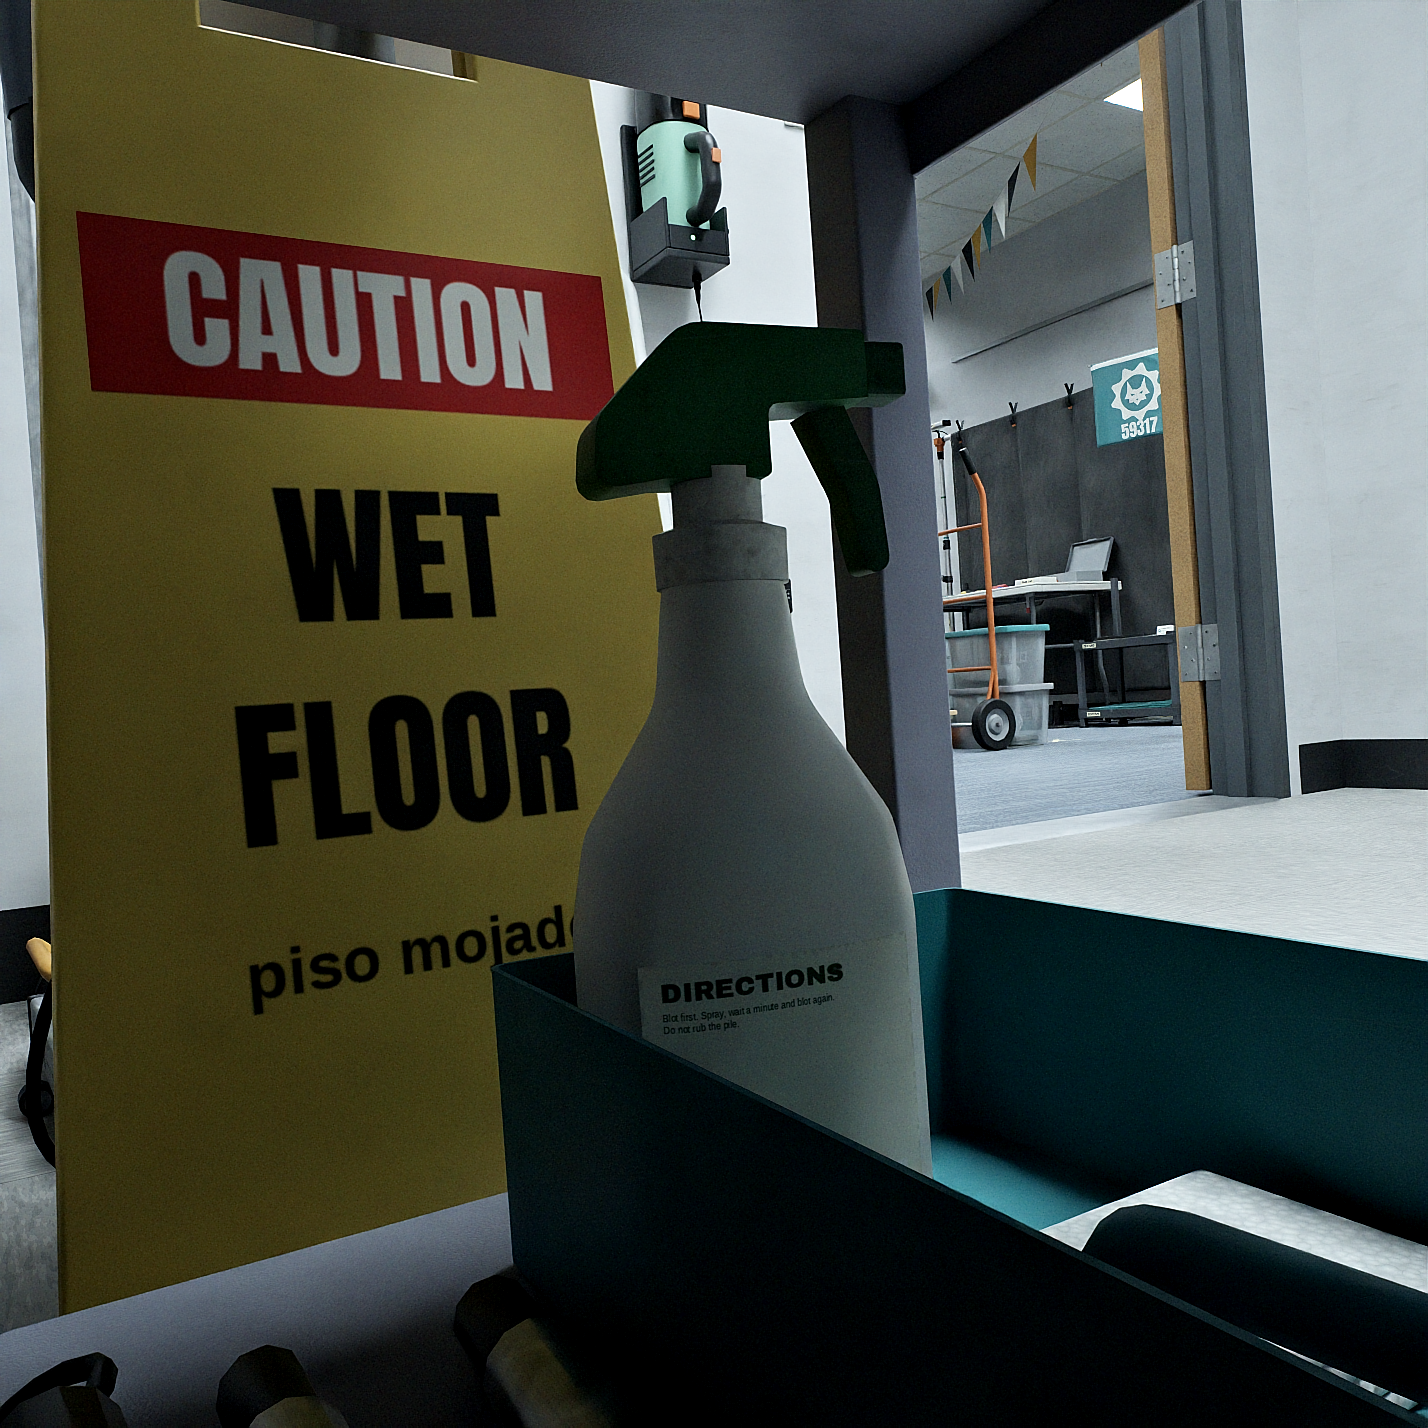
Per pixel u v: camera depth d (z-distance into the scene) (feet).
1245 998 1.078
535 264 1.606
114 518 1.318
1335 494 8.392
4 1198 2.504
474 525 1.521
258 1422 0.797
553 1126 1.026
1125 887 5.179
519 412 1.568
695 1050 0.981
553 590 1.565
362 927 1.399
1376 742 8.255
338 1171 1.356
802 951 1.004
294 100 1.470
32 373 3.054
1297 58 8.380
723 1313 0.777
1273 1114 1.062
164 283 1.370
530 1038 1.061
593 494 1.056
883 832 1.055
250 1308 1.106
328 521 1.431
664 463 1.028
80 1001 1.251
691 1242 0.811
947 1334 0.577
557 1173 1.025
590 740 1.567
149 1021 1.280
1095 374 19.526
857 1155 0.633
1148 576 21.065
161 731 1.318
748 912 0.993
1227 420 8.120
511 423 1.563
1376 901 4.525
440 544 1.496
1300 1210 0.988
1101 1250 0.651
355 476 1.454
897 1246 0.607
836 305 1.538
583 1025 0.951
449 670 1.485
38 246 1.320
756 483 1.062
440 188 1.551
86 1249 1.229
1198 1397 0.449
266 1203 1.316
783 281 6.192
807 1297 0.686
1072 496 22.385
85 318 1.325
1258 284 8.050
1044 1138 1.313
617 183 5.730
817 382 1.073
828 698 6.275
